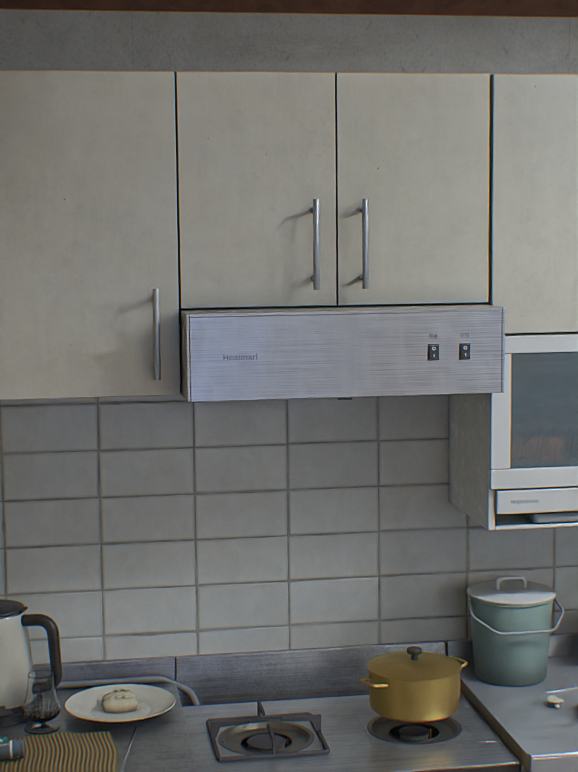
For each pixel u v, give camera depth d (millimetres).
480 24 3000
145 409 2978
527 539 3149
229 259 2650
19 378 2612
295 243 2666
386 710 2738
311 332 2589
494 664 2975
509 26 3010
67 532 2981
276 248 2662
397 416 3068
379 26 2966
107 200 2601
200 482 3015
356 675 3104
